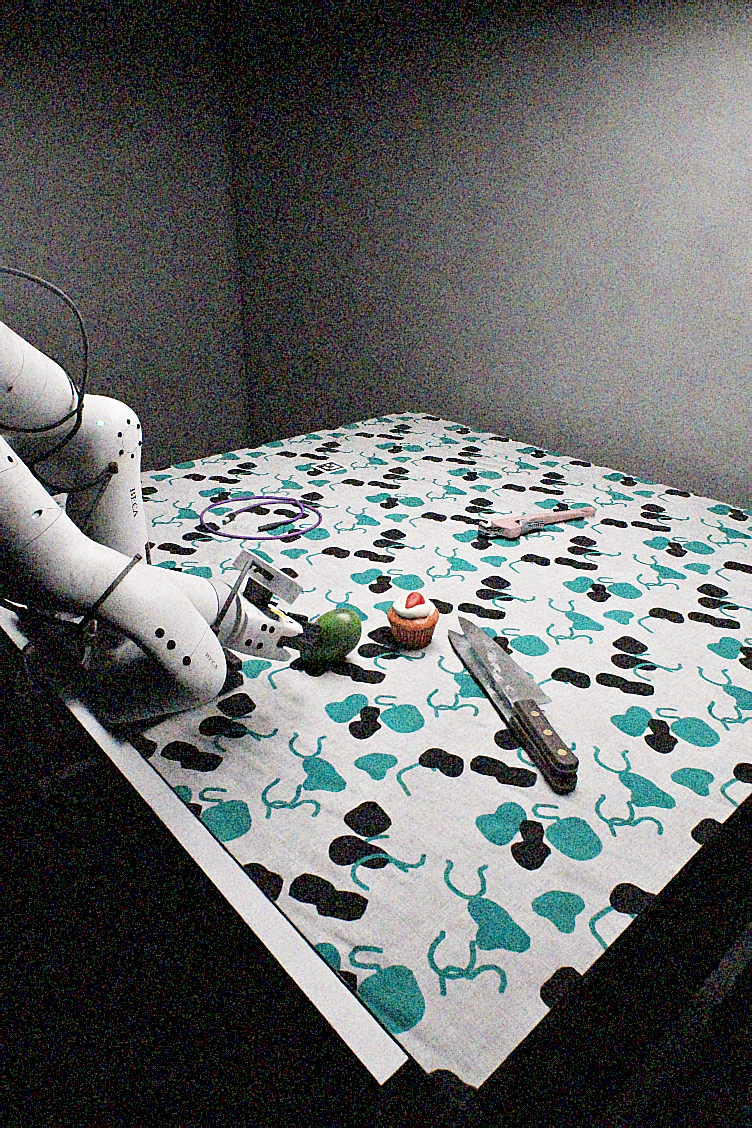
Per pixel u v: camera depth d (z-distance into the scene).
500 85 1.794
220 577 1.250
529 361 1.976
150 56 2.338
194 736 0.888
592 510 1.491
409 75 1.976
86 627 0.997
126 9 2.247
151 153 2.442
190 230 2.622
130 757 0.859
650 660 1.048
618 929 0.665
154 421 2.783
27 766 1.714
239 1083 1.395
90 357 2.537
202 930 1.680
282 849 0.739
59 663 1.024
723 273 1.555
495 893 0.697
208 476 1.682
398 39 1.967
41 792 1.765
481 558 1.330
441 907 0.682
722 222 1.526
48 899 1.746
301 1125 1.334
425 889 0.700
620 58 1.574
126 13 2.251
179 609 0.651
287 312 2.669
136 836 1.919
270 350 2.815
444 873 0.716
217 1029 1.483
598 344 1.814
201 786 0.815
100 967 1.597
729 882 1.820
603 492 1.632
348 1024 0.589
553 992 0.612
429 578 1.258
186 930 1.679
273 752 0.866
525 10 1.692
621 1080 1.410
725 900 1.773
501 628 1.118
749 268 1.516
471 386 2.148
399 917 0.672
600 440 1.891
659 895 0.707
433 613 1.054
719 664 1.042
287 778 0.828
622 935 0.668
